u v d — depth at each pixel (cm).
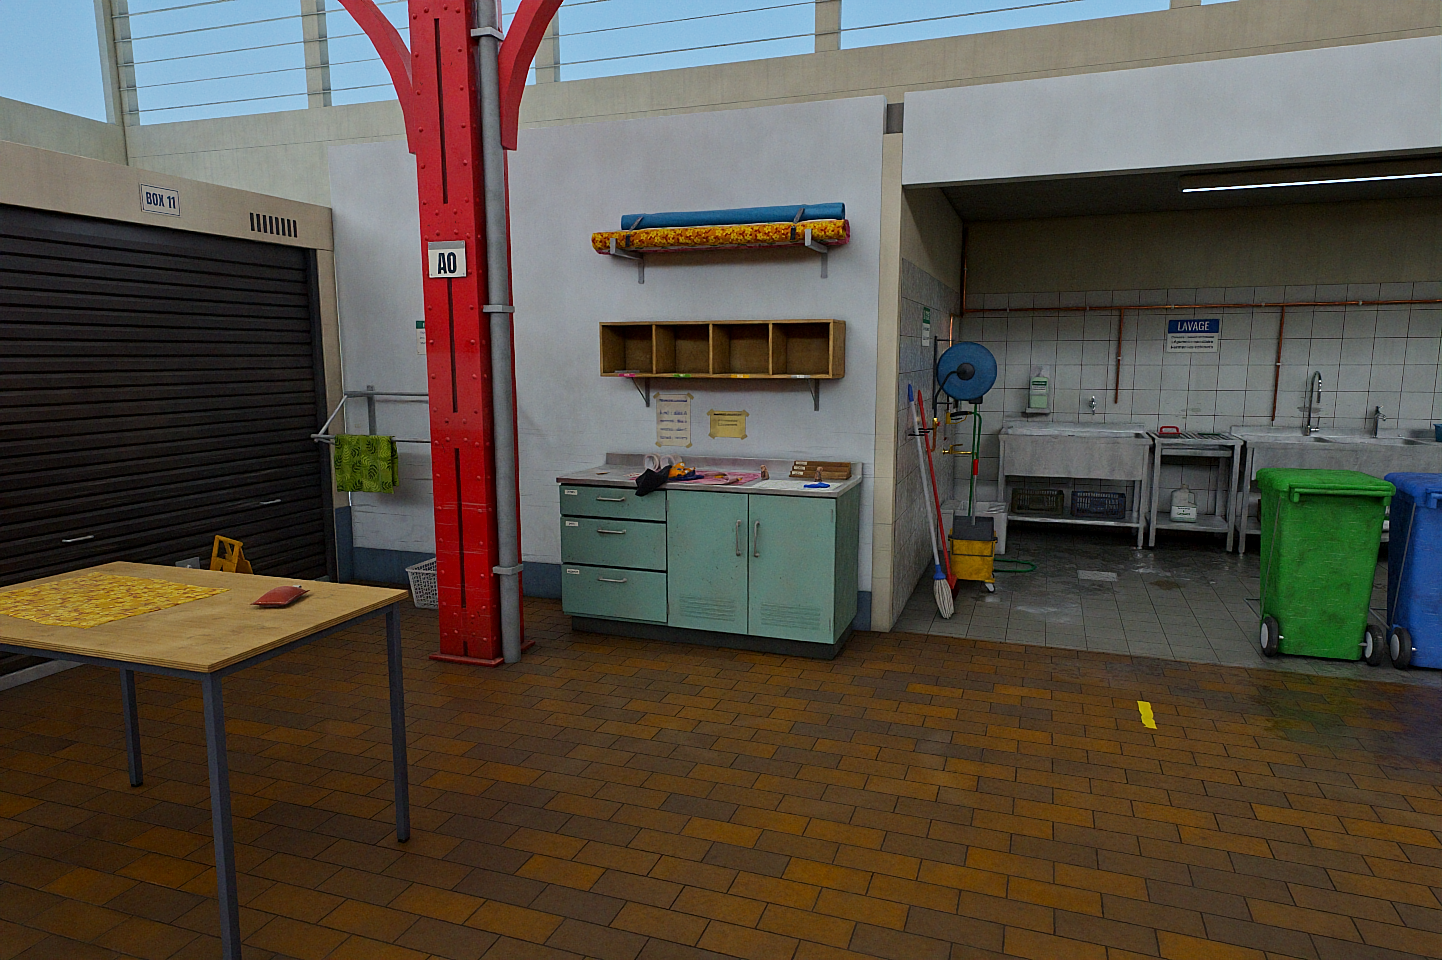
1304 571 448.0
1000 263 768.0
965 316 782.7
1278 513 454.2
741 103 954.1
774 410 499.6
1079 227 744.0
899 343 481.1
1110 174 437.9
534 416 551.4
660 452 526.3
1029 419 776.6
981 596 568.1
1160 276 729.2
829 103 467.3
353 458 537.8
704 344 507.0
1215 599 562.1
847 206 471.2
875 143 462.3
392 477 534.4
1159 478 749.0
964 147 448.4
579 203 522.0
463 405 430.6
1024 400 775.9
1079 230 744.3
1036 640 481.9
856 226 471.1
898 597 519.1
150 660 217.4
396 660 275.8
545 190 528.2
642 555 471.1
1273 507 462.8
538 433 552.0
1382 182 607.3
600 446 539.0
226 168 1194.1
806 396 492.4
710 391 510.7
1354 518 438.1
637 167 507.2
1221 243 712.1
